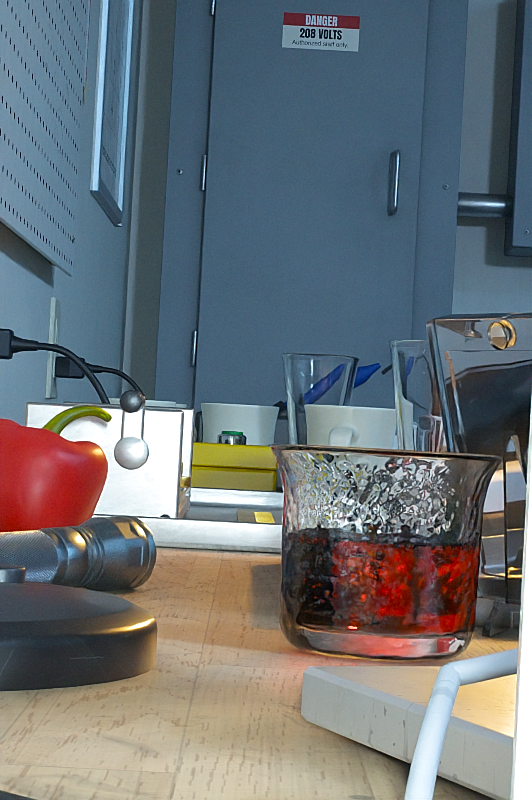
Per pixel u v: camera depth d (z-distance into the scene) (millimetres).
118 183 2958
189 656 614
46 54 1748
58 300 2159
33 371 1996
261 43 3216
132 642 556
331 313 3211
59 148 1901
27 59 1614
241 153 3213
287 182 3213
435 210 3229
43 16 1710
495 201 3277
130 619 566
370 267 3213
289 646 657
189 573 947
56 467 952
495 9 3372
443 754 397
